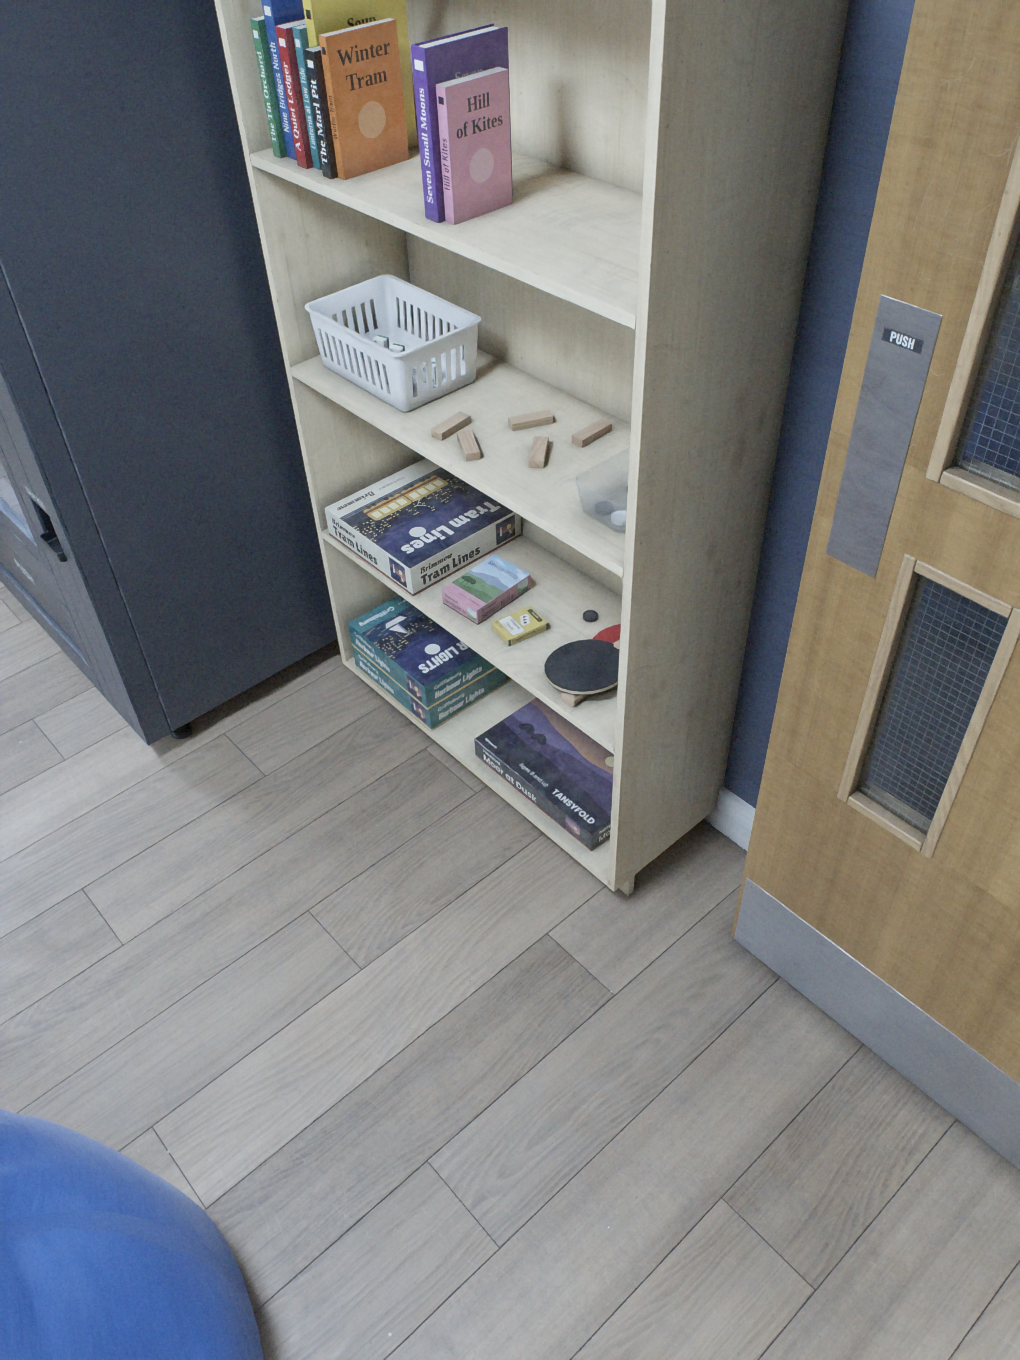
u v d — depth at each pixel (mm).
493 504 2242
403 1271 1669
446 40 1411
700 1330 1595
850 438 1283
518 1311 1622
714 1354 1571
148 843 2302
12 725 2579
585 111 1589
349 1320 1622
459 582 2108
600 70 1532
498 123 1484
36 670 2719
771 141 1268
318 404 2141
